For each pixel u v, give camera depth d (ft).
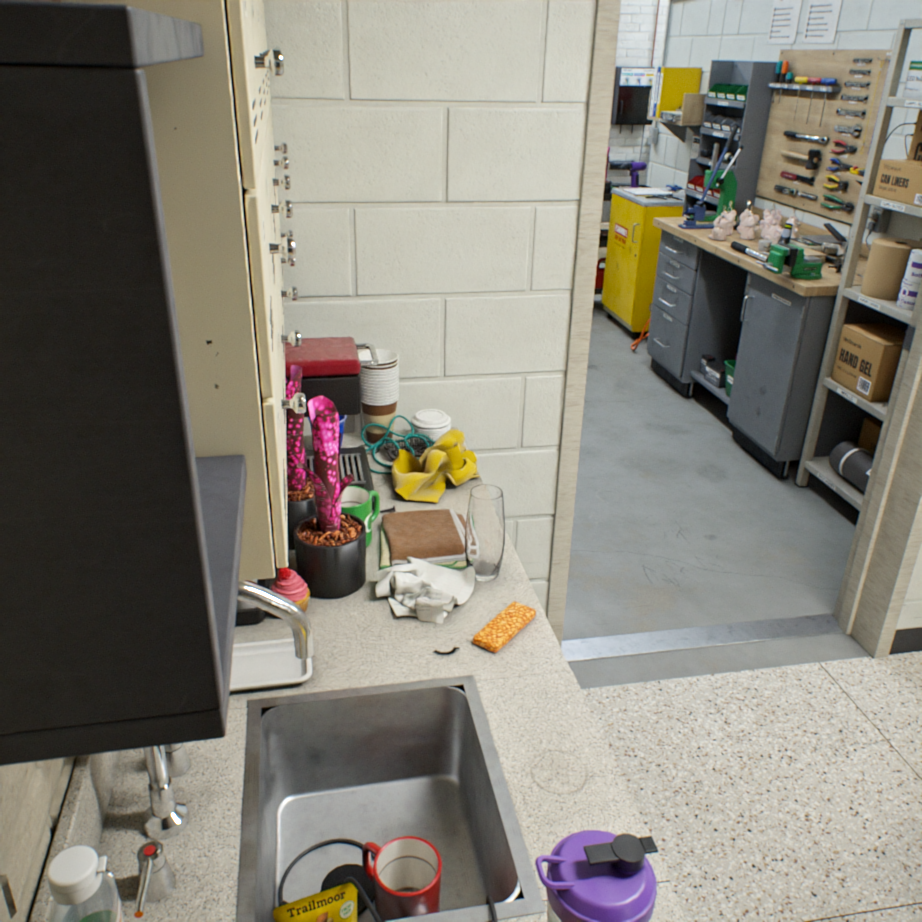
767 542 10.985
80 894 2.239
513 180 6.108
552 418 7.009
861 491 11.417
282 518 2.479
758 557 10.650
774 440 12.351
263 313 2.210
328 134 5.743
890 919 6.238
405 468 5.815
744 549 10.815
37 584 1.267
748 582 10.138
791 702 8.275
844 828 6.949
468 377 6.720
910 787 7.359
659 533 11.126
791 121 14.622
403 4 5.498
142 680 1.376
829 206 13.648
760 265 12.269
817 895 6.393
